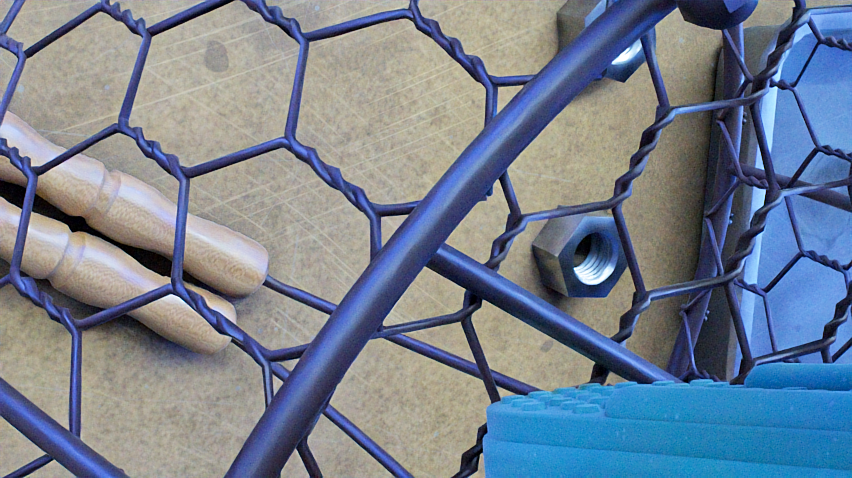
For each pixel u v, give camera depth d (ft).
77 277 1.260
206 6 0.585
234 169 1.381
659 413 0.433
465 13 1.474
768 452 0.398
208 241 1.325
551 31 1.539
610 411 0.451
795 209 1.805
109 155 1.309
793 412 0.392
